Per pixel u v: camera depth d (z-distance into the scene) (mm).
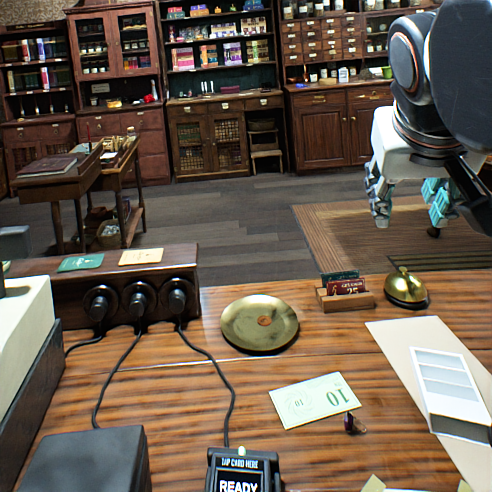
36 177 2092
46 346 781
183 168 4427
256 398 743
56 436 587
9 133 4417
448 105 247
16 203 4323
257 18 4457
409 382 749
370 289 991
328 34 4313
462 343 824
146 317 954
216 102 4258
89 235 2925
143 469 563
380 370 776
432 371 743
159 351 868
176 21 4555
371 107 4085
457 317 888
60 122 4395
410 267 2572
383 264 2629
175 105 4280
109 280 947
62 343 848
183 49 4509
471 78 221
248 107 4256
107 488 510
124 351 879
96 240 2869
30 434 708
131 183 4366
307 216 3341
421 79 302
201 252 2977
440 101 256
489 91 207
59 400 787
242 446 668
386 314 909
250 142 4466
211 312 964
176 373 810
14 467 659
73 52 4354
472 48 217
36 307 765
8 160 4451
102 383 809
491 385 738
